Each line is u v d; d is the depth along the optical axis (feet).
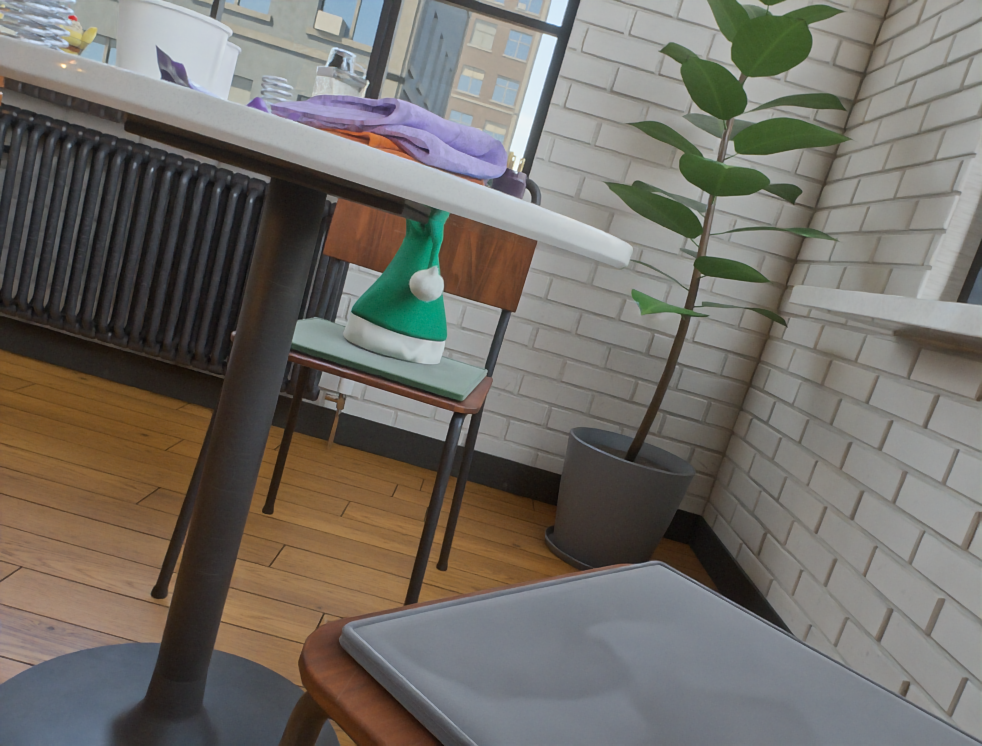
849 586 4.966
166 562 4.216
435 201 1.746
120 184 7.449
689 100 7.206
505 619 1.713
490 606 1.754
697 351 7.577
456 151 2.167
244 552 5.013
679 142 6.045
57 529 4.645
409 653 1.463
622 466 6.086
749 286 7.461
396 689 1.375
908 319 3.800
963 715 3.711
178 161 7.019
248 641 4.079
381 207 2.339
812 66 7.101
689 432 7.720
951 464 4.360
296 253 2.716
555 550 6.495
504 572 5.865
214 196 6.978
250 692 3.582
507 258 5.087
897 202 5.861
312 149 1.623
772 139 5.738
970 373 4.392
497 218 1.834
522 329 7.586
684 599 2.127
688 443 7.771
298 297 2.788
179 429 6.921
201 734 3.089
